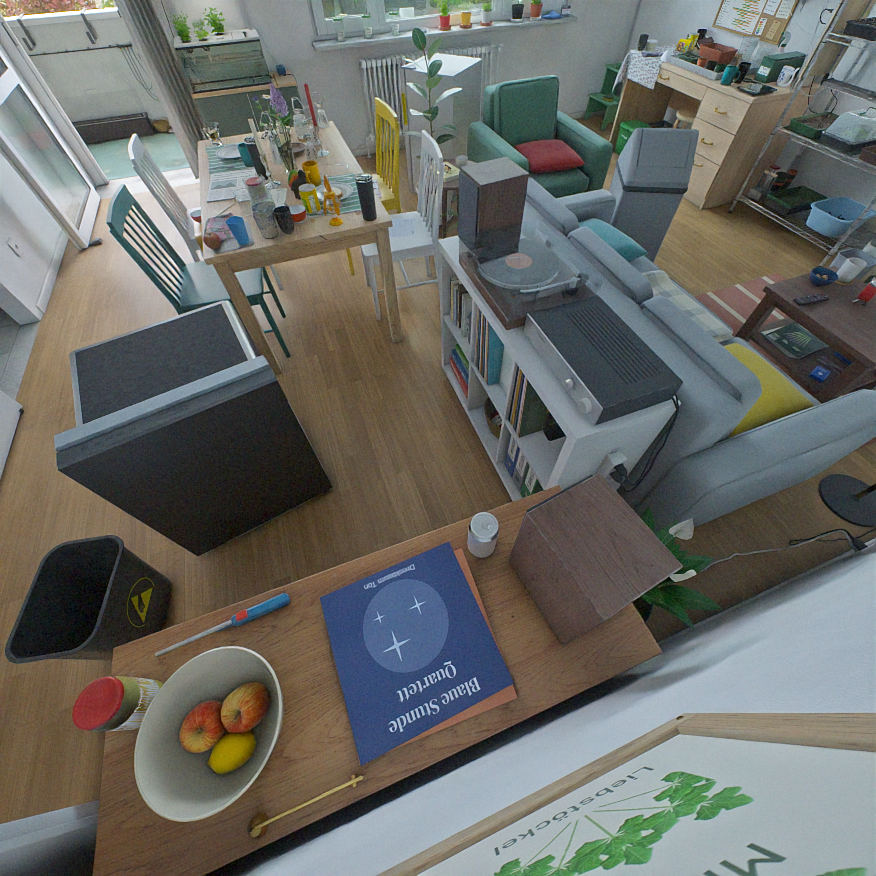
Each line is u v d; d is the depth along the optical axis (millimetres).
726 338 1815
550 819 218
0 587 1667
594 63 4249
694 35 3374
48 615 1324
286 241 1785
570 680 798
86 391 1244
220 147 2406
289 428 1394
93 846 866
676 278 2820
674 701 463
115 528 1809
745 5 3167
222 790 683
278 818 665
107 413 1191
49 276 2884
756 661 473
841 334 1847
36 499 1901
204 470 1321
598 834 175
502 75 4037
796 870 104
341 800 701
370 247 2285
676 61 3196
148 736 686
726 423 1187
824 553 1690
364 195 1774
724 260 2937
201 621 873
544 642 838
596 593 627
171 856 665
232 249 1749
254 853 874
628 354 1184
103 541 1396
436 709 763
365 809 757
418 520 1806
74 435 1102
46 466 2006
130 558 1414
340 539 1761
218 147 2406
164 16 2987
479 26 3601
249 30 3116
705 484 1239
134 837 679
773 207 3051
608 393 1098
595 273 1555
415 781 828
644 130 2213
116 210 1758
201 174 2199
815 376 2051
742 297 2677
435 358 2401
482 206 1482
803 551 1696
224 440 1277
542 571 755
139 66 4254
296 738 752
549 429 1604
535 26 3827
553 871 161
